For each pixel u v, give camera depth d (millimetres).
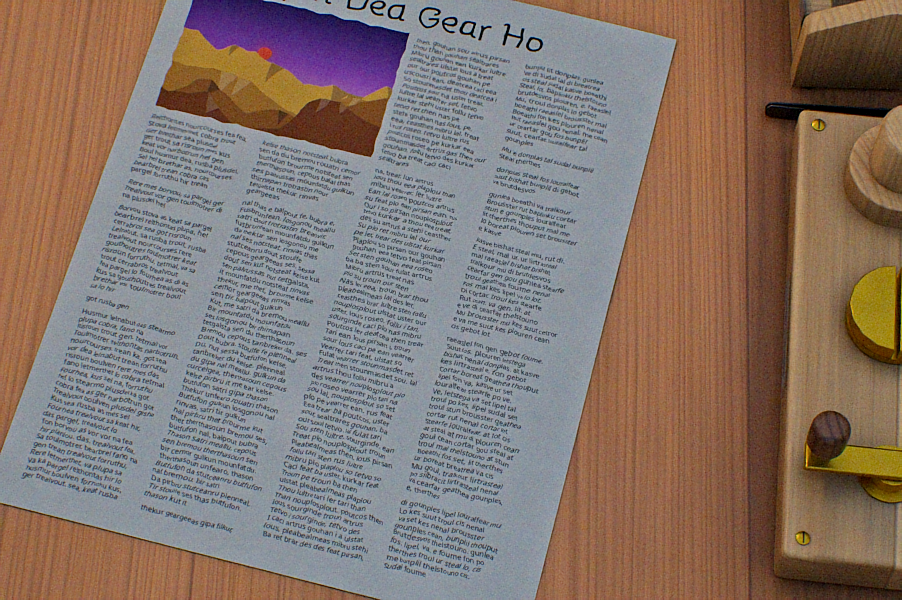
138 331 1059
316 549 1019
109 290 1067
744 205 1098
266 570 1014
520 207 1093
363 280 1073
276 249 1078
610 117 1114
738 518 1032
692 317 1072
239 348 1058
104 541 1018
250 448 1037
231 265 1074
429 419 1046
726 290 1079
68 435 1037
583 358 1061
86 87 1112
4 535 1017
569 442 1044
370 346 1060
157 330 1060
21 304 1064
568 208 1093
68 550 1015
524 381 1055
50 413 1041
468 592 1013
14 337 1057
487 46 1129
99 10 1130
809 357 1036
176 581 1011
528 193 1096
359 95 1115
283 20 1131
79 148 1098
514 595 1013
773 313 1075
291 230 1083
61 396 1045
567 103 1117
